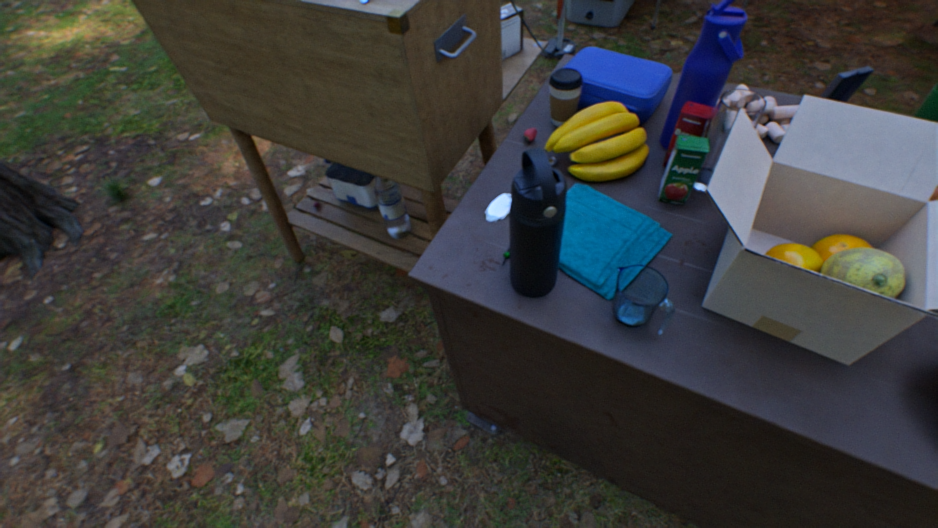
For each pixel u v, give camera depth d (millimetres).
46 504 1344
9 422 1518
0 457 1446
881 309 481
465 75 992
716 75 700
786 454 602
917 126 541
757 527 870
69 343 1696
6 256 2010
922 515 557
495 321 721
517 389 924
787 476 649
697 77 713
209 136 2465
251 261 1877
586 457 1061
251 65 1010
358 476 1323
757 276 539
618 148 761
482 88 1093
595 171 780
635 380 647
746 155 563
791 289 526
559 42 2652
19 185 1980
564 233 715
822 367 566
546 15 3032
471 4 913
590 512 1219
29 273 1936
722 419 612
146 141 2484
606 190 789
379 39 776
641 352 598
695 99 739
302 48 886
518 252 588
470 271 703
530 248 566
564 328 629
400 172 1052
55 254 1993
